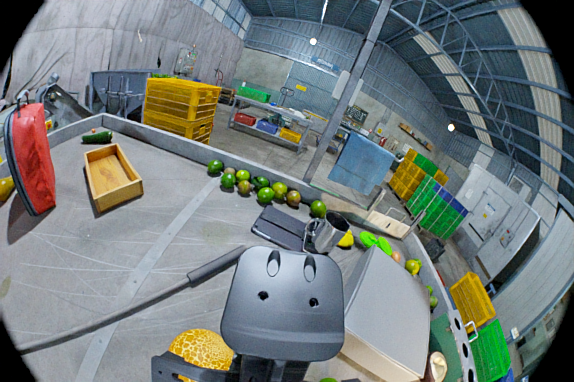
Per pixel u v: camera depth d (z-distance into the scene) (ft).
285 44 18.604
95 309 0.447
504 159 9.565
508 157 8.711
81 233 0.692
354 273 1.372
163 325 0.640
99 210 0.884
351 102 1.679
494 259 6.127
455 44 6.270
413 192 11.734
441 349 0.718
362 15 11.194
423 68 14.585
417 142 22.559
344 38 16.869
